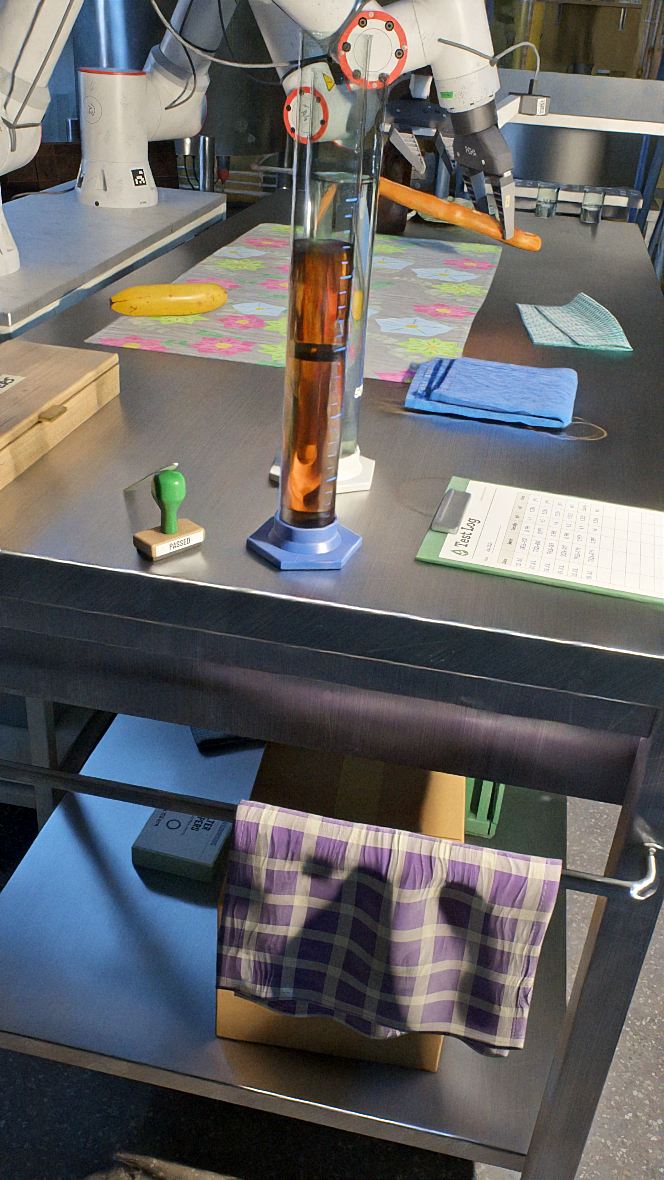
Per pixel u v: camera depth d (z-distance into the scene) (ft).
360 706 2.587
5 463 2.579
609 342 4.109
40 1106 4.109
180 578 2.250
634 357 3.997
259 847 2.468
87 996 3.725
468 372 3.523
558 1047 2.969
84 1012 3.666
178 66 5.898
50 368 3.029
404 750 2.624
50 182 9.400
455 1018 2.640
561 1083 2.906
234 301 4.347
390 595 2.239
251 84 17.018
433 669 2.218
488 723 2.530
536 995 3.852
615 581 2.337
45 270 4.467
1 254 4.315
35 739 4.857
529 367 3.702
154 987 3.777
